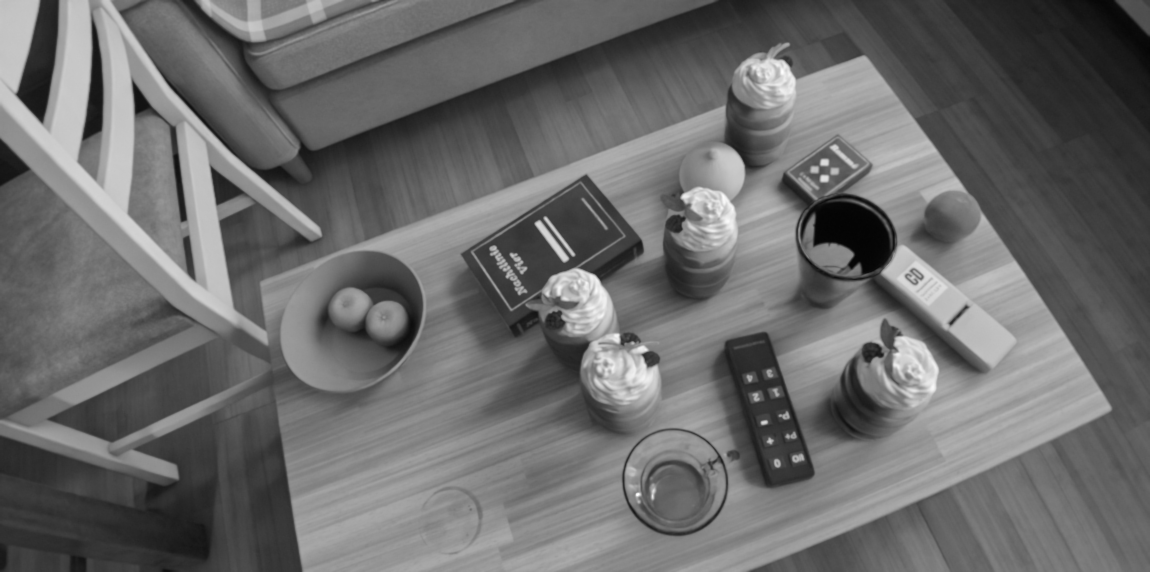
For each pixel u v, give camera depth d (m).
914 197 0.822
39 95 1.251
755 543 0.685
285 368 0.853
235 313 0.949
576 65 1.553
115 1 0.972
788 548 0.678
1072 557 0.979
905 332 0.753
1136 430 1.039
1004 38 1.412
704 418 0.747
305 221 1.396
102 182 0.710
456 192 1.451
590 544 0.709
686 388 0.764
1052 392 0.698
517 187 0.918
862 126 0.877
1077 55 1.367
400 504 0.757
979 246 0.782
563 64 1.560
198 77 1.129
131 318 0.872
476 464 0.763
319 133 1.364
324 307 0.853
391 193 1.476
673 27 1.559
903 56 1.429
